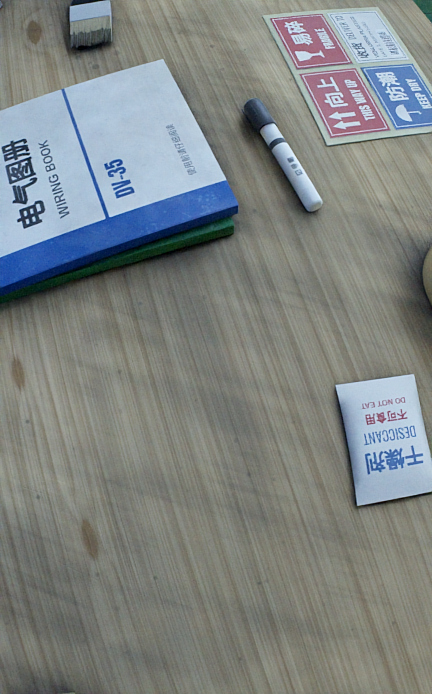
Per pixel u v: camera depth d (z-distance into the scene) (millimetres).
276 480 461
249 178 563
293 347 501
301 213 549
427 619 419
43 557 437
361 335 505
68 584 429
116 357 497
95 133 548
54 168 533
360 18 658
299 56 626
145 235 507
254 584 432
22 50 636
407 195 559
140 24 649
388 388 481
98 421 477
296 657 411
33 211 516
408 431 464
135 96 566
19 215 514
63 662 407
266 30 646
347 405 475
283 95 604
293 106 599
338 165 570
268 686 402
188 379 490
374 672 405
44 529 445
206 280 523
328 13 660
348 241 539
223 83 610
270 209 550
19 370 492
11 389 485
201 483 460
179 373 492
